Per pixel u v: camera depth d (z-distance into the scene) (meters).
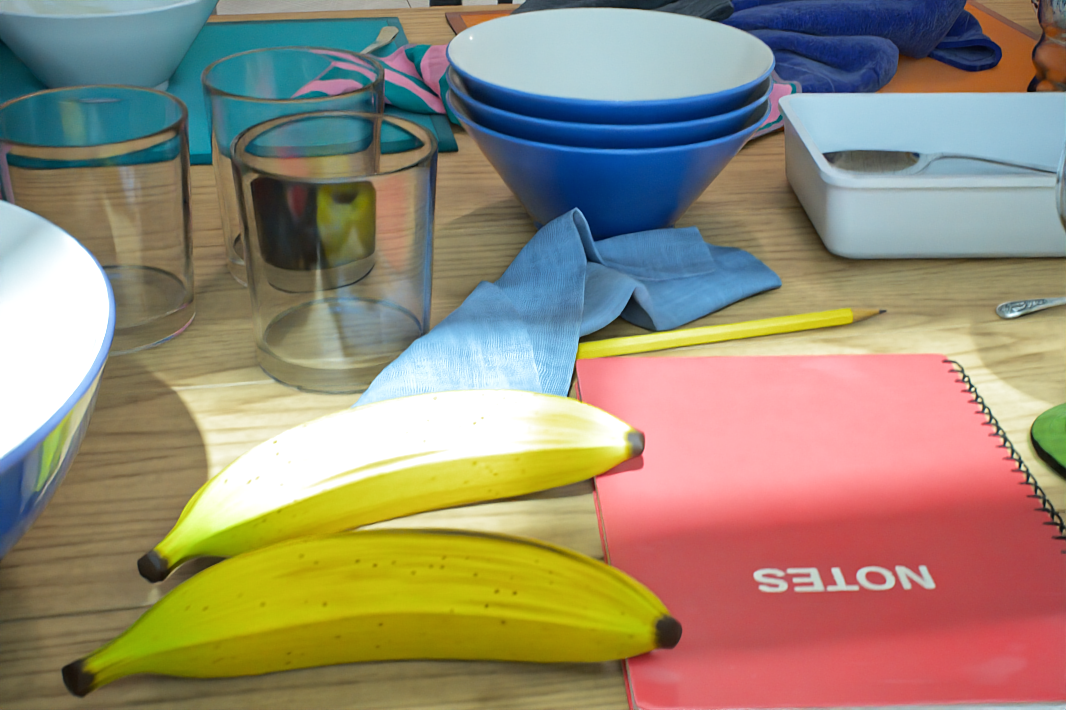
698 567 0.482
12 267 0.518
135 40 0.868
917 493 0.523
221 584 0.438
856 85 0.914
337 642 0.445
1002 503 0.518
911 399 0.581
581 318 0.623
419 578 0.442
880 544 0.495
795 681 0.434
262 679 0.450
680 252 0.708
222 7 3.998
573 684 0.450
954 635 0.453
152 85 0.913
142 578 0.494
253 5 4.021
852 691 0.430
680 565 0.483
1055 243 0.723
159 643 0.429
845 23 0.961
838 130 0.811
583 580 0.436
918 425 0.564
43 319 0.503
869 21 0.961
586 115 0.667
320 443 0.505
